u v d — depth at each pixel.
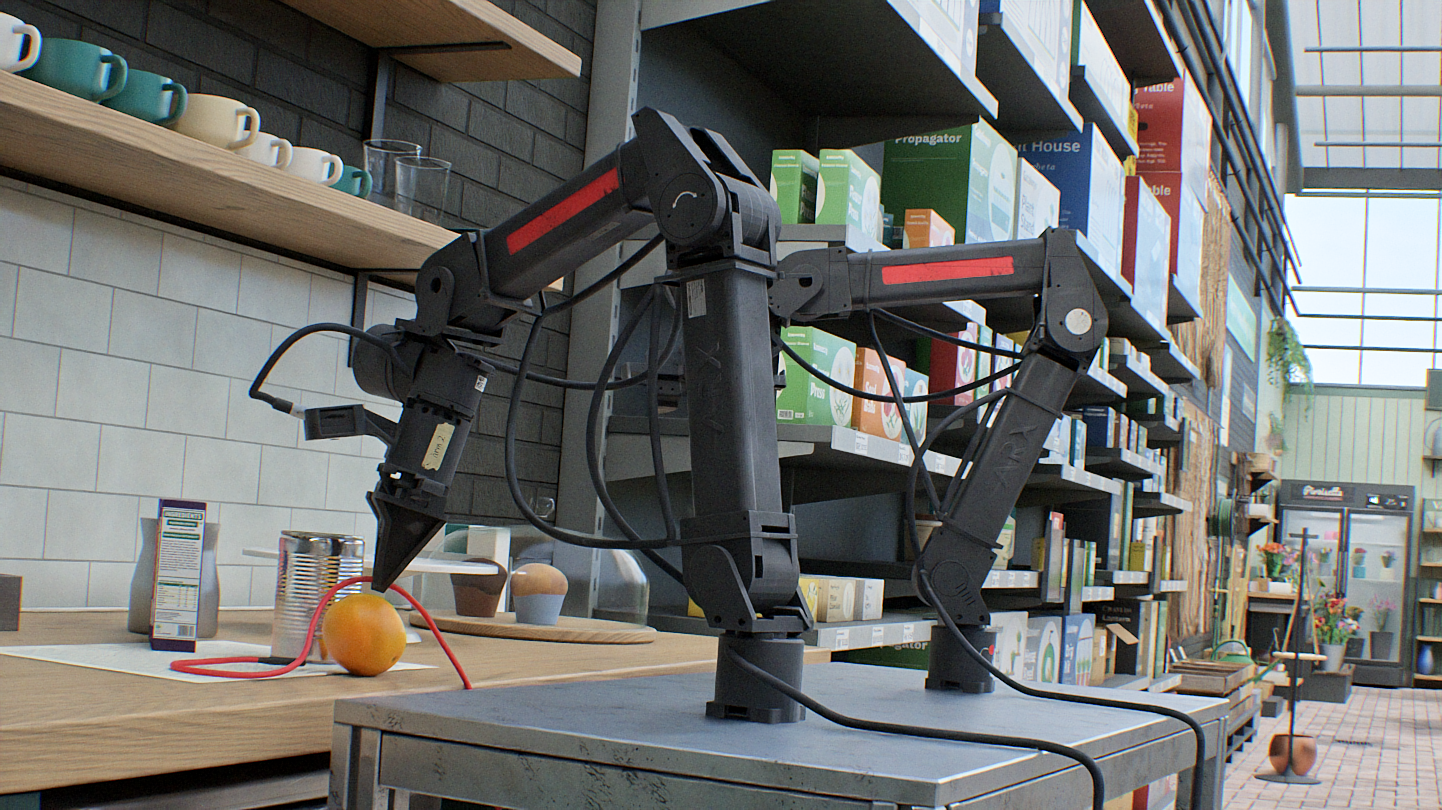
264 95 2.181
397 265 2.321
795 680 1.269
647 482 3.199
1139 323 6.010
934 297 1.679
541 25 2.848
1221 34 11.829
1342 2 15.841
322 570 1.515
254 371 2.177
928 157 3.861
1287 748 9.241
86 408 1.897
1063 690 1.755
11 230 1.776
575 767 1.109
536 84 2.843
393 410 2.479
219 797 1.196
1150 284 6.009
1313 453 18.205
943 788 1.008
